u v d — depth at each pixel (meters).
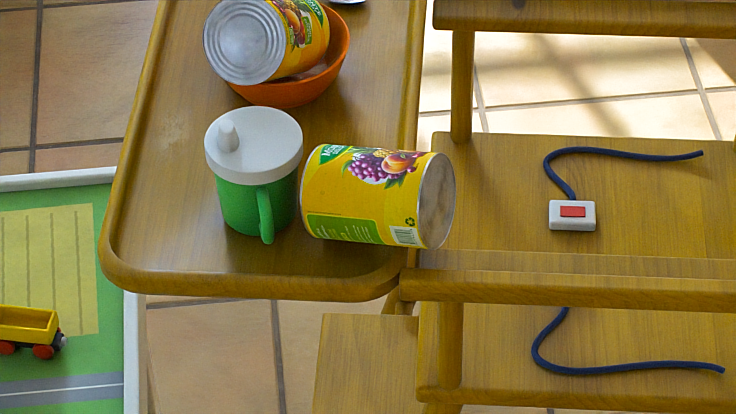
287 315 2.328
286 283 1.331
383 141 1.459
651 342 1.522
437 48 2.723
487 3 1.613
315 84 1.464
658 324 1.537
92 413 1.632
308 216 1.333
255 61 1.411
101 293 1.742
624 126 2.584
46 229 1.809
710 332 1.529
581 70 2.678
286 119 1.360
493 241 1.615
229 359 2.274
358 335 1.882
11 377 1.666
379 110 1.487
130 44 2.746
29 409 1.637
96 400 1.643
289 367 2.262
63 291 1.745
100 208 1.829
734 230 1.618
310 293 1.335
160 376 2.256
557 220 1.616
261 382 2.245
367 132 1.467
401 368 1.847
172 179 1.431
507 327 1.538
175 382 2.248
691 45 2.716
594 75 2.669
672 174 1.674
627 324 1.538
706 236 1.613
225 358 2.276
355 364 1.853
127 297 1.721
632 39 2.729
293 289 1.333
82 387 1.655
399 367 1.848
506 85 2.656
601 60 2.694
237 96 1.504
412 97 1.480
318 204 1.325
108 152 2.566
